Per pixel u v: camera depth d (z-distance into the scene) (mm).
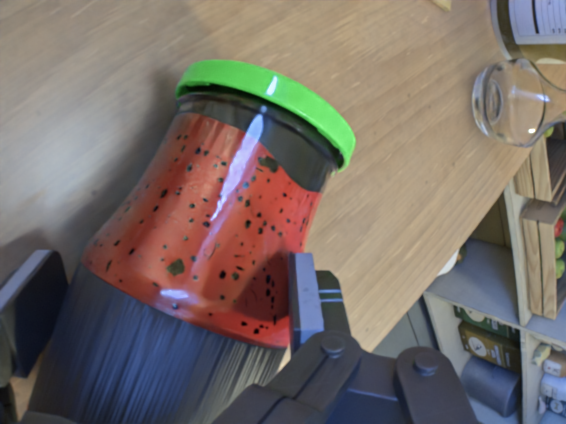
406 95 242
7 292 101
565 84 398
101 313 107
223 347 109
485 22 283
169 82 163
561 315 1276
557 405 1743
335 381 77
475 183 304
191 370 105
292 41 191
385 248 255
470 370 2041
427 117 257
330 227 226
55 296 122
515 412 1984
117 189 159
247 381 115
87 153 150
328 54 204
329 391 75
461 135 282
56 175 145
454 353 1967
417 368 78
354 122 222
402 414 74
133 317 105
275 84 119
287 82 120
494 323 1669
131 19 148
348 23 208
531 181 1000
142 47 153
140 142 161
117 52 148
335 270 234
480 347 1867
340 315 103
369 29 217
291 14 188
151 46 155
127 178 161
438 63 255
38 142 138
